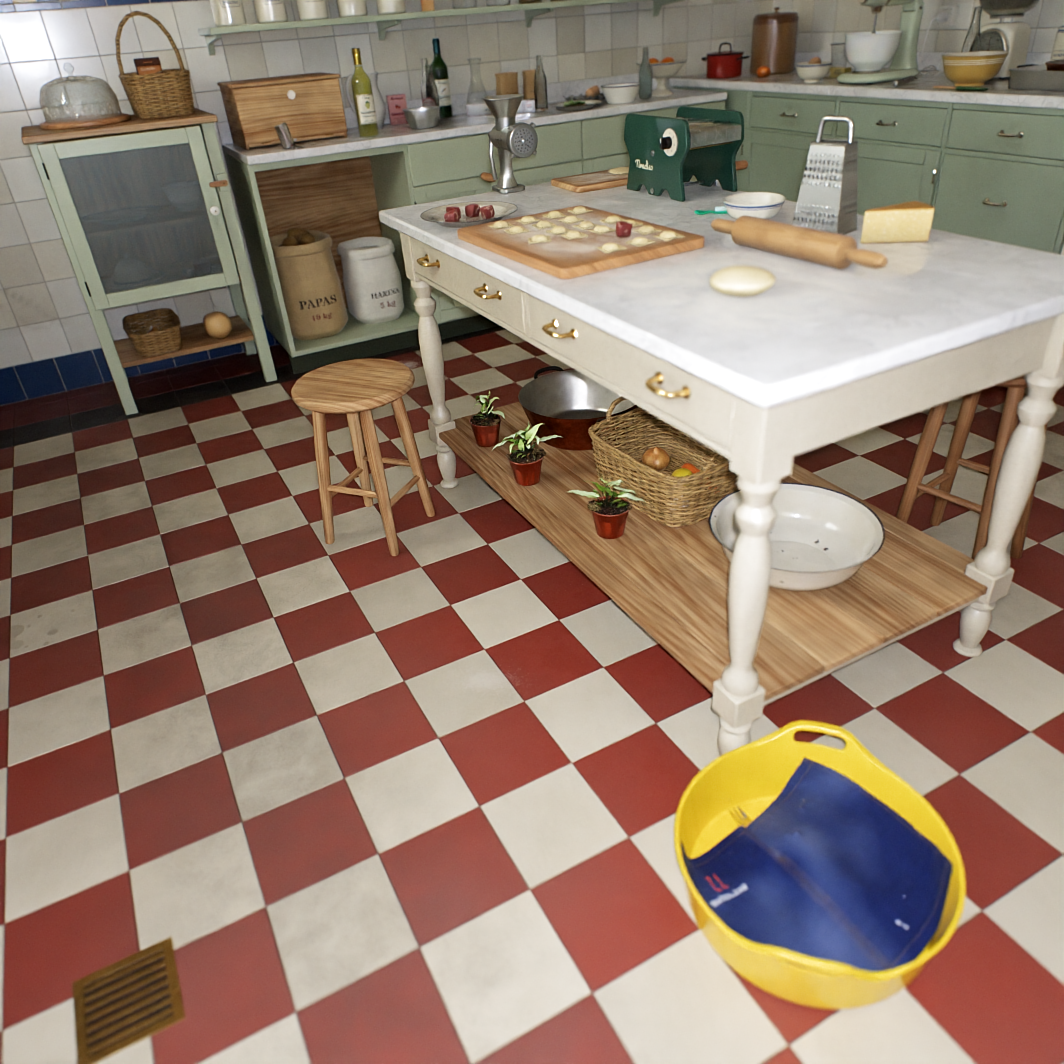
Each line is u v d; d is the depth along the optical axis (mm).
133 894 1422
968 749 1568
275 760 1660
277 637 1995
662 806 1504
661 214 1912
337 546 2324
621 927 1313
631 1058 1154
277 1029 1214
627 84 3717
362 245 3670
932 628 1866
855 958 1233
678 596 1701
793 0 4125
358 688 1823
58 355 3426
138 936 1356
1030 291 1284
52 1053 1206
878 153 3218
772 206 1730
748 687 1406
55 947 1348
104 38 3029
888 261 1472
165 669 1922
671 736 1645
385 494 2179
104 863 1479
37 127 2944
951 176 3003
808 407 1183
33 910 1409
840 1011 1184
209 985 1277
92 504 2631
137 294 3041
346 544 2330
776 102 3612
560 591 2076
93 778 1652
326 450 2193
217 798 1588
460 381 3306
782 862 1338
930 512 2271
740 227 1591
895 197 3220
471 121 3447
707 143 1952
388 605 2074
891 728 1624
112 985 1285
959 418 2012
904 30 3304
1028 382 1459
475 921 1338
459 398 3160
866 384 1220
